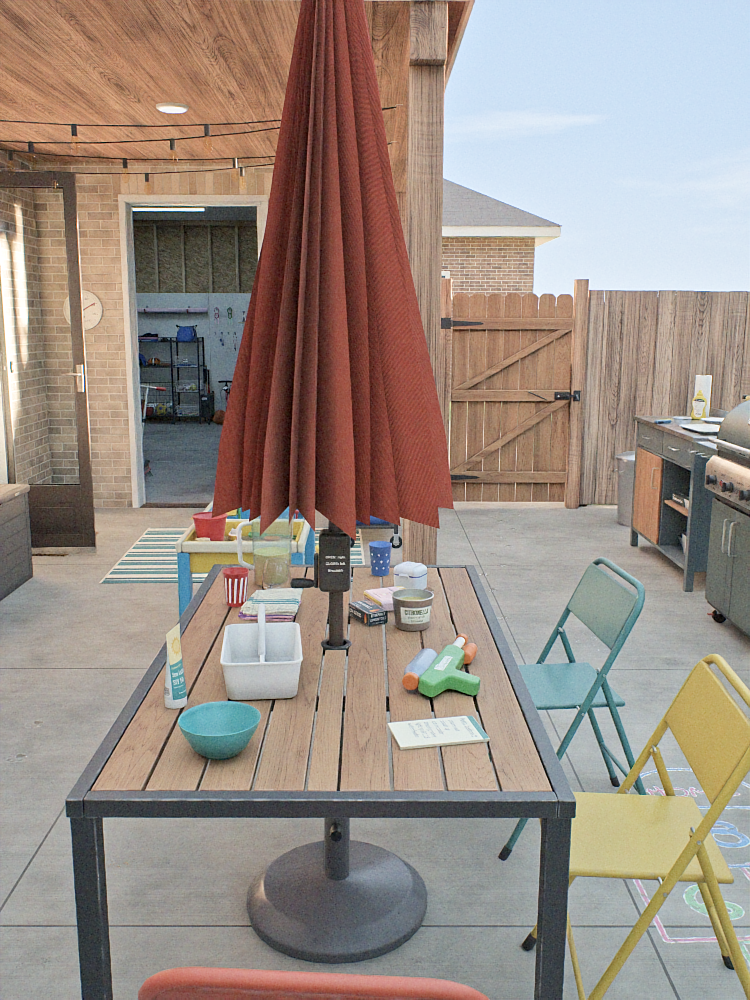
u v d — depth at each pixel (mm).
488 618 2549
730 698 1907
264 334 2142
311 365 2045
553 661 4263
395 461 2107
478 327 7461
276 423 2067
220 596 2748
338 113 2025
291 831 2837
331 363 2046
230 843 2770
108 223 7284
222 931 2371
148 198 7230
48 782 3132
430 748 1775
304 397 2076
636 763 2194
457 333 7507
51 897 2508
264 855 2709
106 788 1619
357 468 2075
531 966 2246
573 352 7504
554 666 2964
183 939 2340
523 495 7765
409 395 2085
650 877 1854
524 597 5250
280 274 2095
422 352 2236
